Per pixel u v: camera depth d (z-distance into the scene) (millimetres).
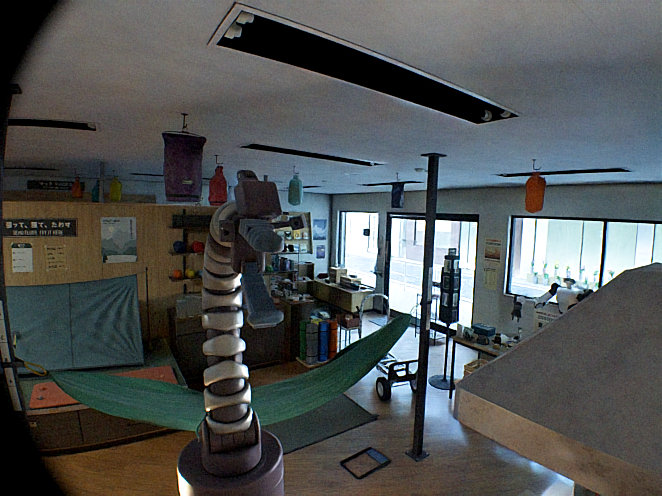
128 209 3713
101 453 2483
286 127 2009
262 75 1228
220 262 889
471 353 5233
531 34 863
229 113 1730
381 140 2268
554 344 640
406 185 5409
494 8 762
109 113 1678
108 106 1556
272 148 2752
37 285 2888
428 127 1891
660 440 428
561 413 530
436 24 853
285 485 2439
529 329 4694
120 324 3247
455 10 784
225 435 862
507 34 876
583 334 628
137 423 2678
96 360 3010
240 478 844
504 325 4989
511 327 4904
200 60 1087
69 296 3049
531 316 4671
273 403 1984
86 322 3075
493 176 3867
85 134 2155
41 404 2270
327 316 5013
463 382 662
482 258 5260
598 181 3751
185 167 1678
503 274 4992
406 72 1205
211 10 793
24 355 2638
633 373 525
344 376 2238
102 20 786
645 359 533
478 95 1348
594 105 1358
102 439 2525
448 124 1812
